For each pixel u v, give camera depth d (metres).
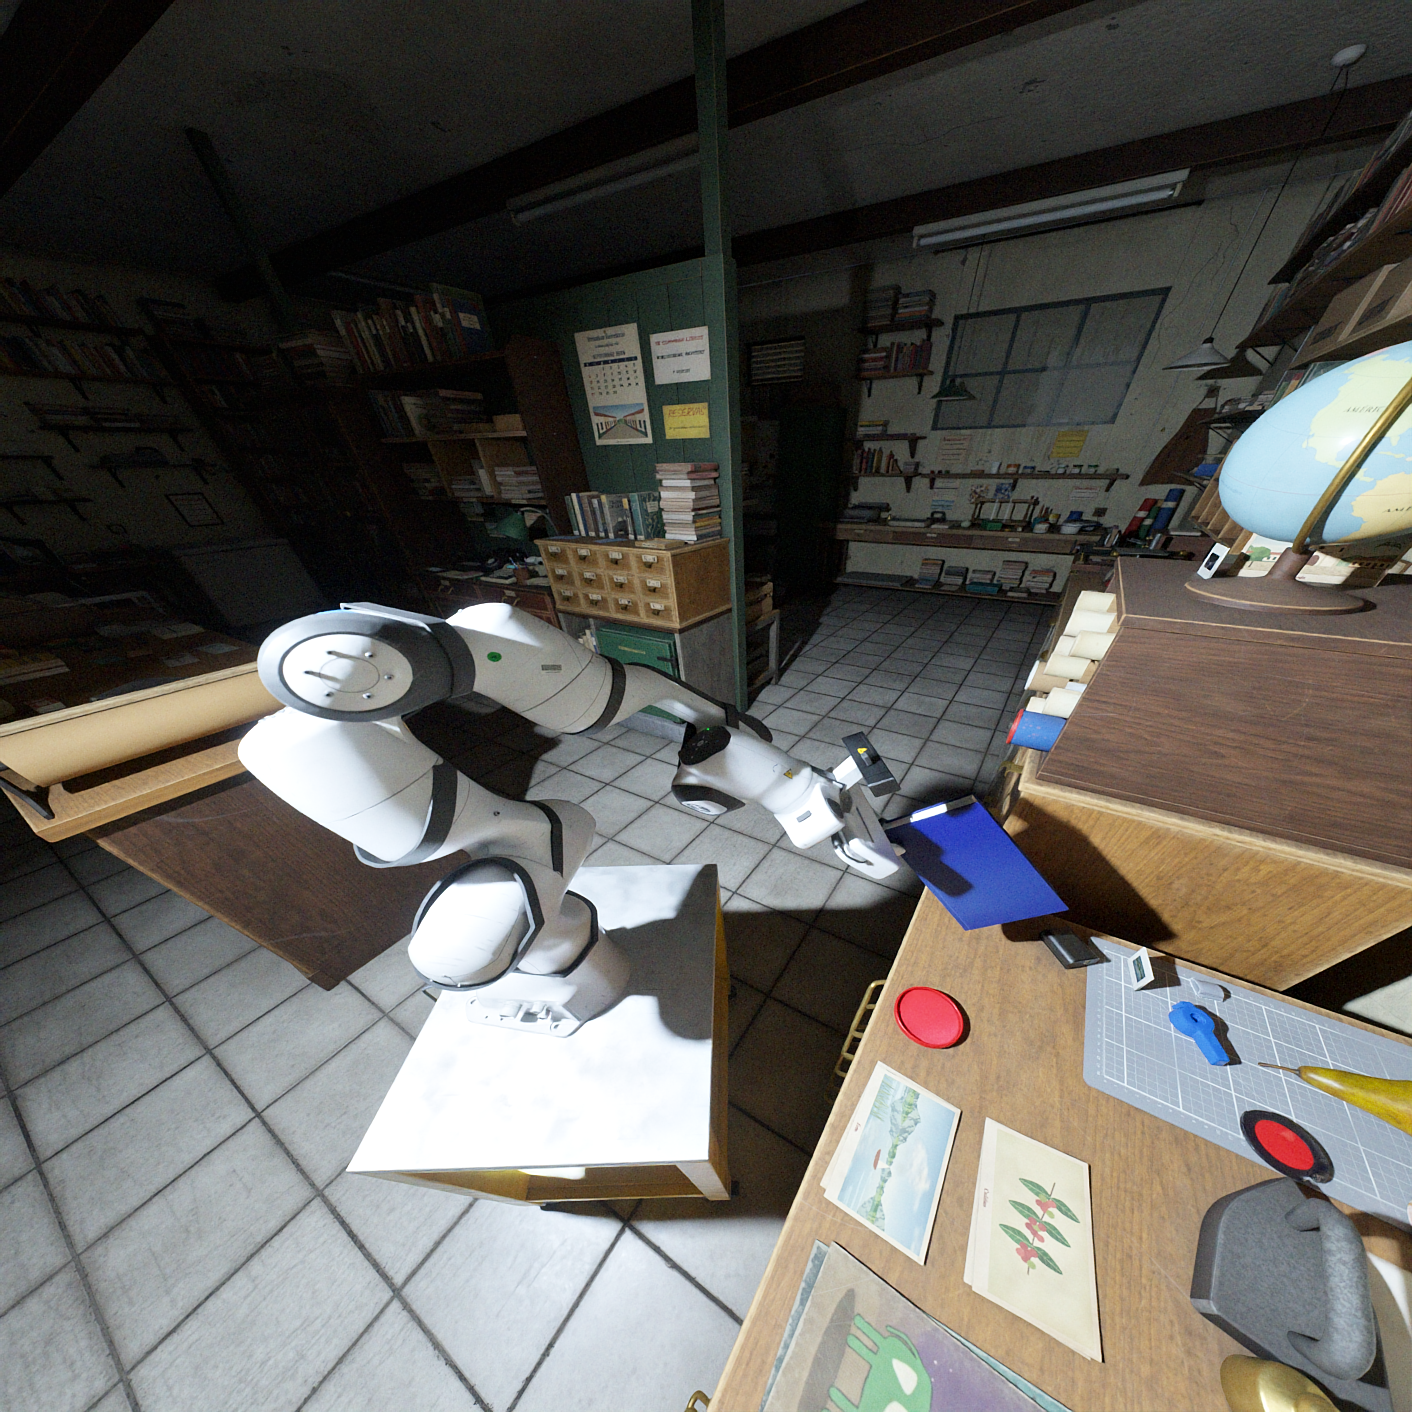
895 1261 0.434
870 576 5.020
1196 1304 0.404
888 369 4.000
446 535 2.851
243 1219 0.962
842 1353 0.387
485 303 4.504
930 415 4.214
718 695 2.540
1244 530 1.399
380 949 1.470
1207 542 2.660
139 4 1.425
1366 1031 0.597
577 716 0.470
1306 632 0.469
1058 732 0.712
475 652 0.411
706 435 1.874
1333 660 0.475
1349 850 0.573
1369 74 1.964
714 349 1.677
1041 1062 0.574
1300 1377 0.351
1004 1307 0.408
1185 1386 0.374
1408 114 1.780
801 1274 0.428
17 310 3.208
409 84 1.931
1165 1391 0.372
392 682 0.339
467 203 2.608
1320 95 2.077
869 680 3.207
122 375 3.631
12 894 1.705
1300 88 2.034
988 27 1.551
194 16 1.623
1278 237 2.880
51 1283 0.891
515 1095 0.591
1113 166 2.430
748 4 1.614
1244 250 2.962
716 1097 0.977
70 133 2.181
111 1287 0.885
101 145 2.266
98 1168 1.036
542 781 2.256
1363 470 0.422
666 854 1.830
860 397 4.380
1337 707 0.496
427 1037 0.652
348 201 2.788
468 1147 0.547
